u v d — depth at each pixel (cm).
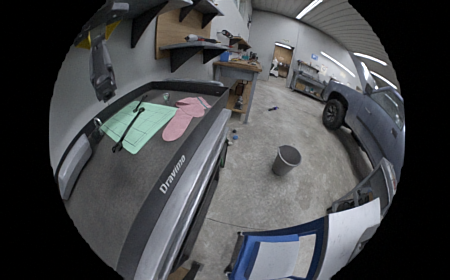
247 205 86.2
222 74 147.0
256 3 208.4
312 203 82.1
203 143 28.1
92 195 8.0
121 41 21.4
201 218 63.7
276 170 108.1
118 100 32.6
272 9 226.4
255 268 25.6
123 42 22.8
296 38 302.9
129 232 5.7
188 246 44.5
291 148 109.5
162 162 20.1
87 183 8.9
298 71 396.4
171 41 51.5
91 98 19.1
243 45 233.5
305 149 148.4
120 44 21.9
